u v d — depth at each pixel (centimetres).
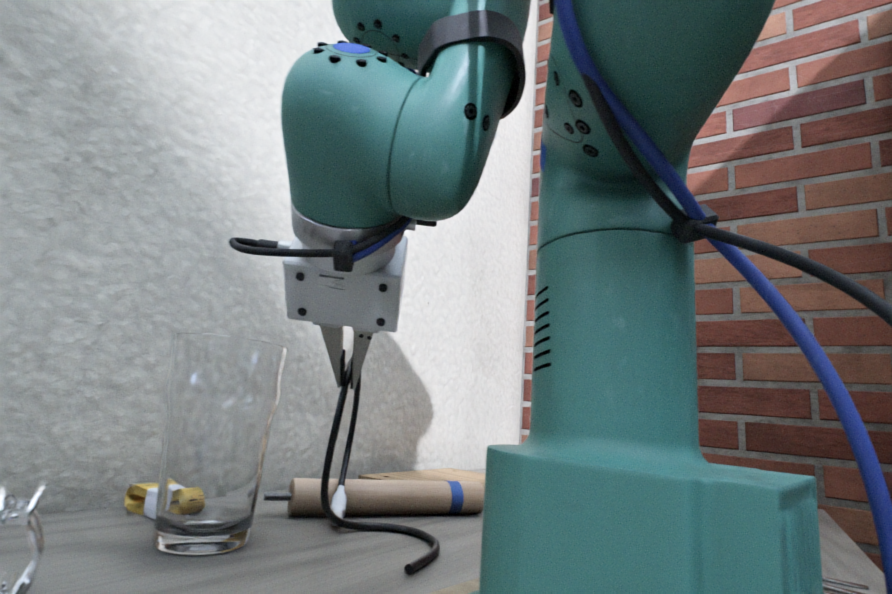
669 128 20.2
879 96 99.7
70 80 45.4
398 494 52.0
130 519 42.4
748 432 100.9
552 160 26.1
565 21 17.4
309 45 70.7
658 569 16.4
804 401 96.8
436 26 26.2
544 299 24.5
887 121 98.2
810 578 18.7
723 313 107.6
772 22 113.5
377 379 80.6
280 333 64.5
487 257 116.2
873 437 90.3
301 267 32.7
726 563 15.9
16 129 41.9
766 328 102.7
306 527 44.8
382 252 31.6
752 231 107.6
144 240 50.4
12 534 35.7
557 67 20.8
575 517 18.6
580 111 21.0
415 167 25.8
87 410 45.6
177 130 53.8
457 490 55.3
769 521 15.4
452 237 102.8
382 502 51.1
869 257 95.6
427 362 93.1
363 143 26.0
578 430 21.5
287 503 54.5
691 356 22.4
